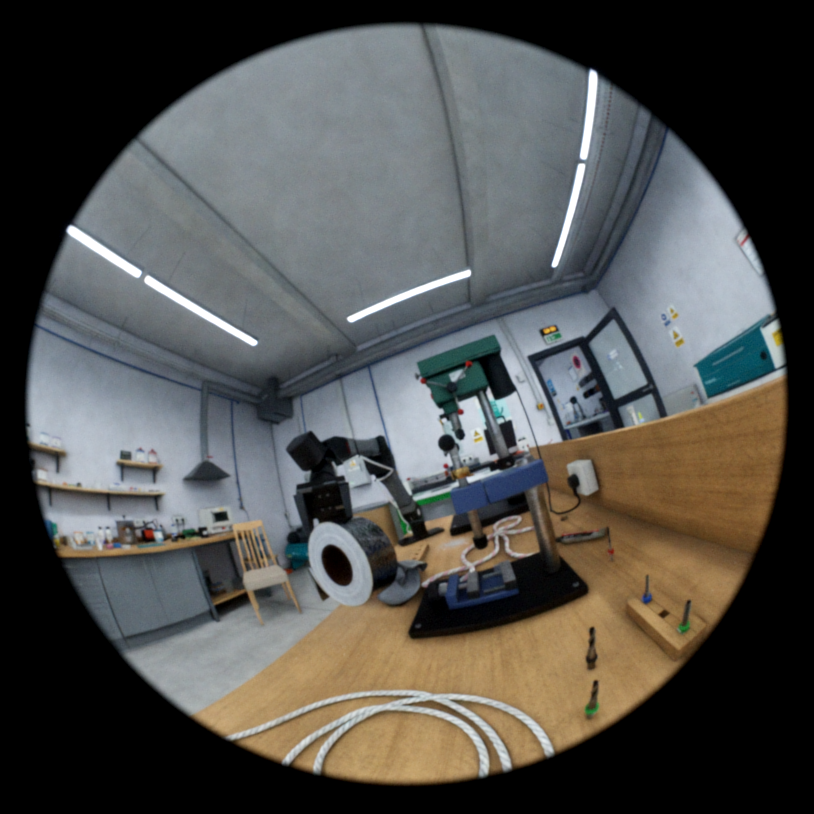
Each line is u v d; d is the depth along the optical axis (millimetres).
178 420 2123
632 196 1048
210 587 1461
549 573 269
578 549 311
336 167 1180
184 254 1221
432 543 714
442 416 919
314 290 2478
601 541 289
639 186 865
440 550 623
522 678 101
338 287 2571
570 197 1233
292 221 1538
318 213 1564
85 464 661
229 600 1560
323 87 454
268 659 722
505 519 684
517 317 3294
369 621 302
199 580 1173
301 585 2186
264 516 3062
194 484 2081
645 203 1046
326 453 516
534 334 3163
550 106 570
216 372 3033
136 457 1305
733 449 69
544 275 3180
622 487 325
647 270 1659
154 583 723
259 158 837
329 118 731
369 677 152
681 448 162
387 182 1448
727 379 639
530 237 2345
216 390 2737
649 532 210
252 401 3483
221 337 2484
